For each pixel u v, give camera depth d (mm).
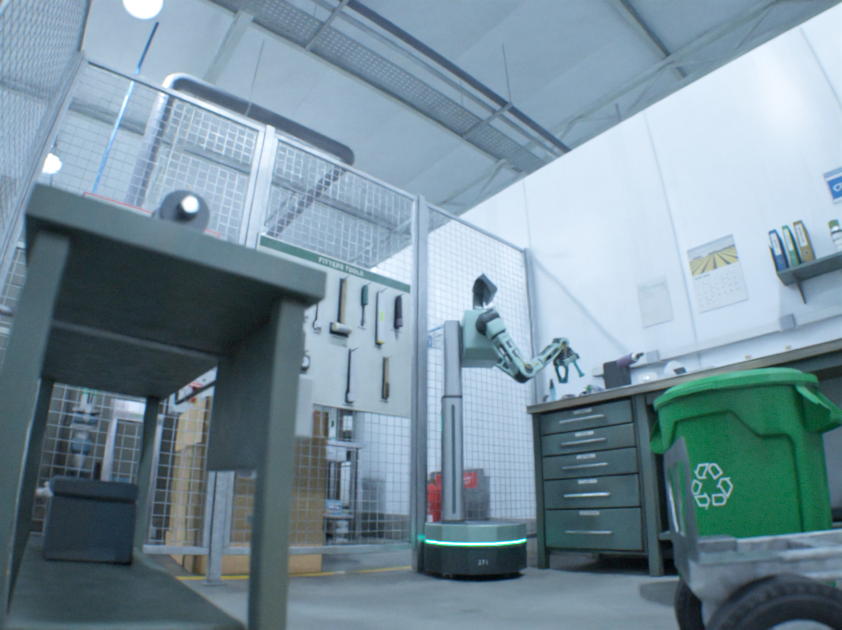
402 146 7317
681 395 1521
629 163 3338
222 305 731
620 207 3333
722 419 1412
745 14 4500
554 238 3764
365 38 5442
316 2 3987
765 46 2626
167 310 752
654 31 5121
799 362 1746
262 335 801
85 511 885
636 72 5739
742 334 2464
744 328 2500
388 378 2640
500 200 4353
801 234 2183
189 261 592
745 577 620
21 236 3778
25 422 445
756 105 2638
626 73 5771
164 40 5302
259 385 764
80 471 3173
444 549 2231
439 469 4204
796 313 2287
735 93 2761
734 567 631
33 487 1163
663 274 2973
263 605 550
